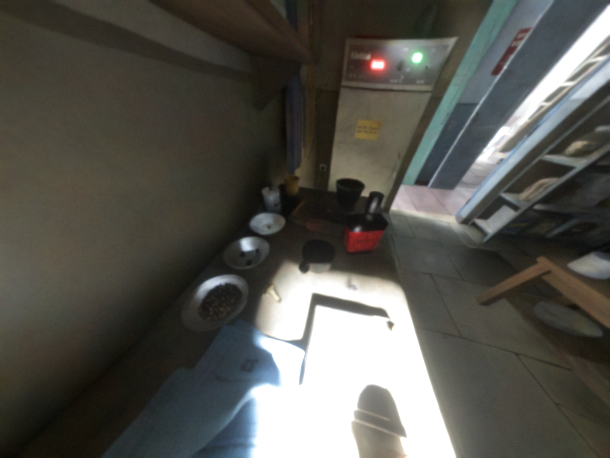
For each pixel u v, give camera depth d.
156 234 0.353
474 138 2.709
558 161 1.635
